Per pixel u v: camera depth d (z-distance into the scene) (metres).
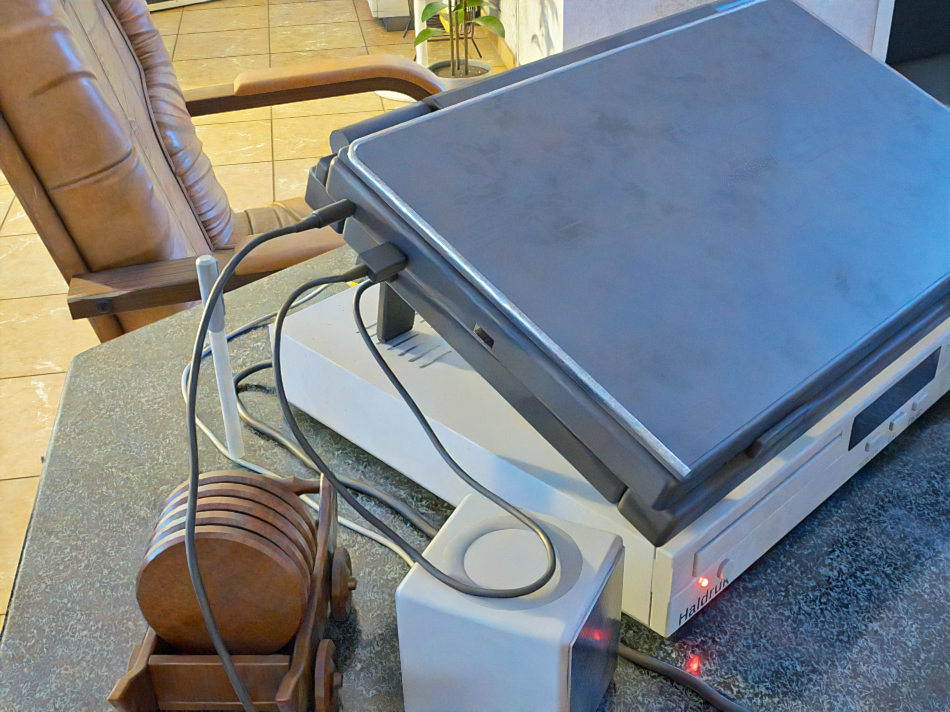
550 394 0.542
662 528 0.537
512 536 0.534
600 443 0.530
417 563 0.521
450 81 3.146
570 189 0.611
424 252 0.570
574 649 0.485
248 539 0.514
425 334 0.741
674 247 0.600
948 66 3.697
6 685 0.580
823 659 0.583
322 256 0.987
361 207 0.593
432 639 0.510
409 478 0.720
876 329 0.598
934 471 0.713
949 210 0.692
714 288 0.586
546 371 0.538
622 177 0.630
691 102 0.699
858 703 0.558
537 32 3.275
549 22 3.107
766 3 0.814
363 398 0.705
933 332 0.728
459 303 0.565
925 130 0.750
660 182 0.635
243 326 0.880
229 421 0.719
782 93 0.734
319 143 3.220
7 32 1.104
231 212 1.709
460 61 3.298
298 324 0.755
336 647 0.599
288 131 3.308
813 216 0.651
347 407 0.723
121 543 0.673
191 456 0.512
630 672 0.579
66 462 0.742
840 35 0.810
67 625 0.616
